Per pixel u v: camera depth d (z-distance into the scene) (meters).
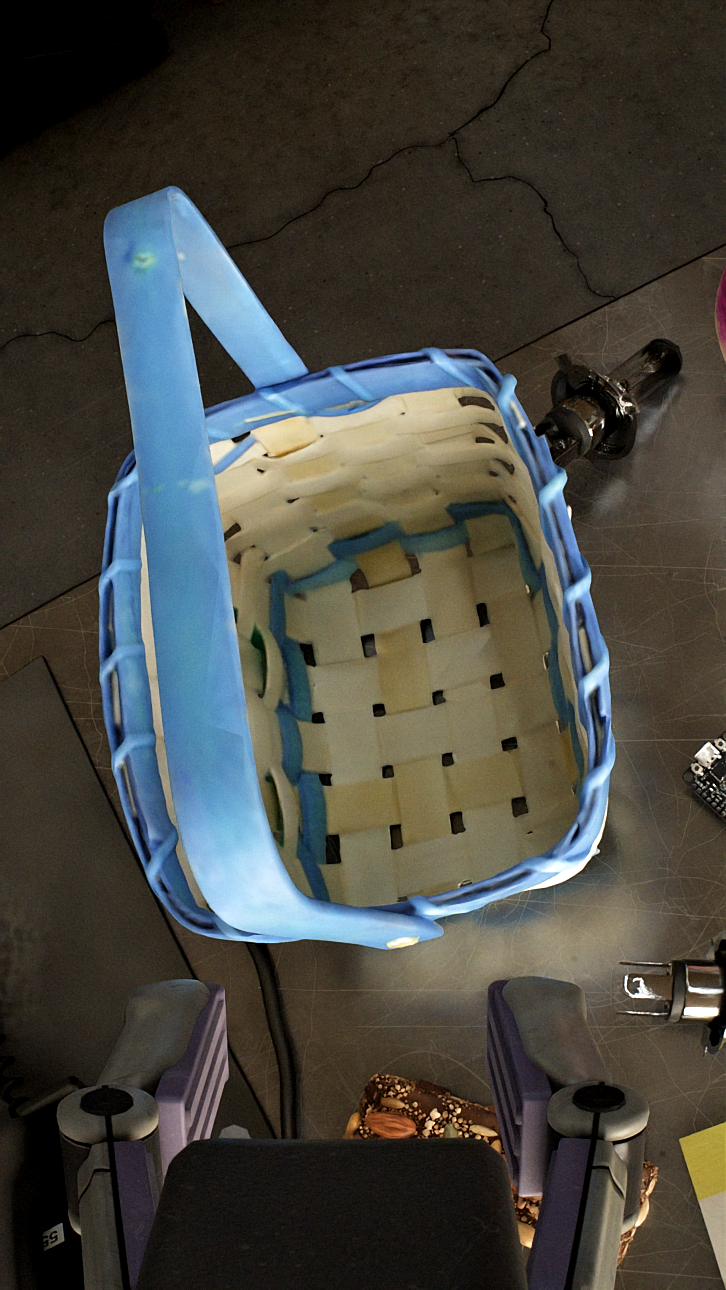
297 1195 0.080
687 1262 0.430
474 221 1.853
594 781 0.384
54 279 2.042
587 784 0.384
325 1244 0.074
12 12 1.945
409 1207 0.078
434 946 0.500
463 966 0.494
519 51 1.951
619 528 0.539
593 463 0.551
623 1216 0.146
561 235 1.803
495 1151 0.086
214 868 0.291
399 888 0.508
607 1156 0.138
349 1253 0.073
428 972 0.497
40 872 0.554
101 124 2.148
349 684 0.543
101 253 2.033
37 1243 0.410
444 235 1.858
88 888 0.546
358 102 2.001
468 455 0.489
